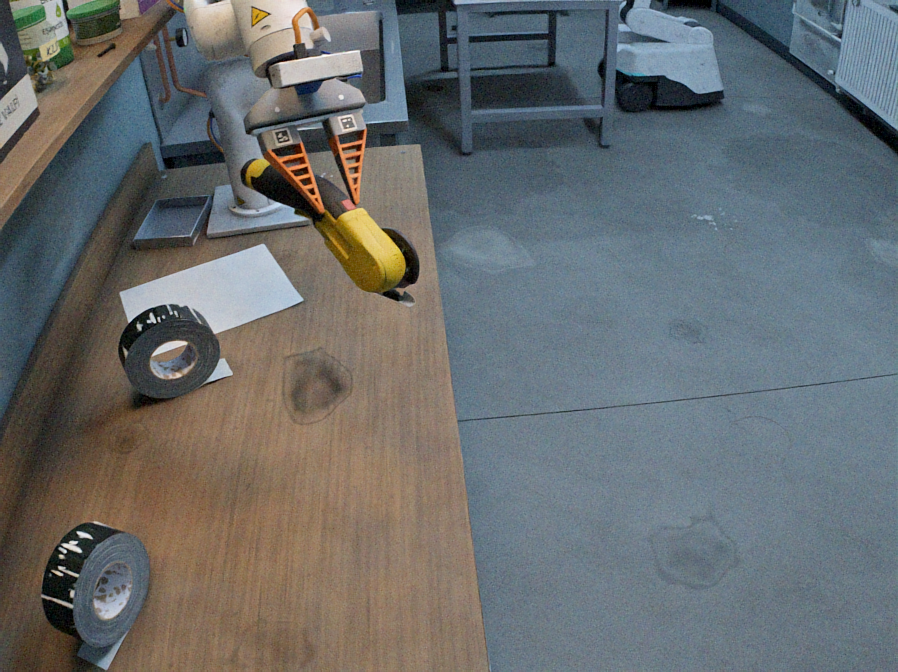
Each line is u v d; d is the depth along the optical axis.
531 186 3.229
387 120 1.725
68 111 0.785
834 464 1.942
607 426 2.124
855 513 1.802
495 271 2.742
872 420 2.056
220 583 0.810
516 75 4.323
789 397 2.162
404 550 0.841
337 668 0.725
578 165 3.370
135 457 0.966
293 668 0.725
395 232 0.778
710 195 3.125
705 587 1.685
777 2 4.512
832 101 4.019
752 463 1.975
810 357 2.294
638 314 2.511
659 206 3.061
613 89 3.291
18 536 0.859
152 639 0.750
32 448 0.969
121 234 1.398
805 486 1.893
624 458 2.026
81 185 1.253
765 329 2.416
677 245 2.828
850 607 1.582
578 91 4.092
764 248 2.793
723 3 5.381
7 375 0.953
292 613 0.779
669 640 1.583
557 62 4.494
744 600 1.643
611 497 1.925
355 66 0.724
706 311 2.506
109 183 1.390
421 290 1.226
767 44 4.804
